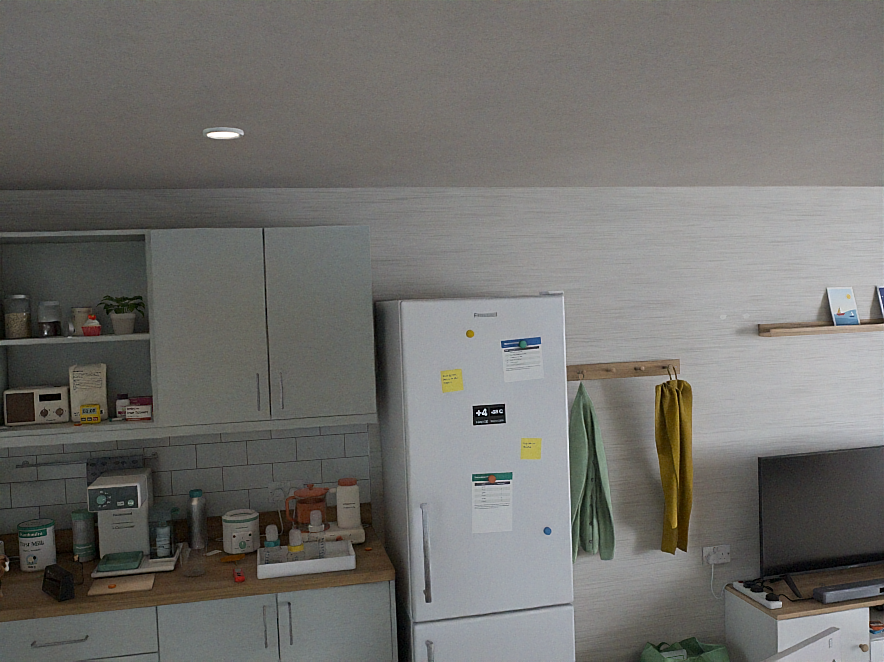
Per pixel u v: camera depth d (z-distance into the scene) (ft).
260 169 9.322
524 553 9.404
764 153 9.465
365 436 11.126
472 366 9.226
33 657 8.403
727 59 5.587
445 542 9.190
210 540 10.606
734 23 4.839
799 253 12.615
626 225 11.950
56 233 9.295
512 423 9.344
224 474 10.713
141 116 6.590
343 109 6.632
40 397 9.675
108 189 10.339
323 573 9.133
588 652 11.932
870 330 12.550
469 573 9.260
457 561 9.225
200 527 10.241
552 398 9.448
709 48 5.322
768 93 6.589
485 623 9.313
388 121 7.130
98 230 9.397
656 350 12.093
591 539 11.522
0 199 10.055
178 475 10.582
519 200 11.574
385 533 11.088
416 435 9.094
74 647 8.492
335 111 6.690
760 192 12.442
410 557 9.159
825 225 12.712
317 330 9.926
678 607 12.250
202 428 9.641
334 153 8.525
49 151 7.821
